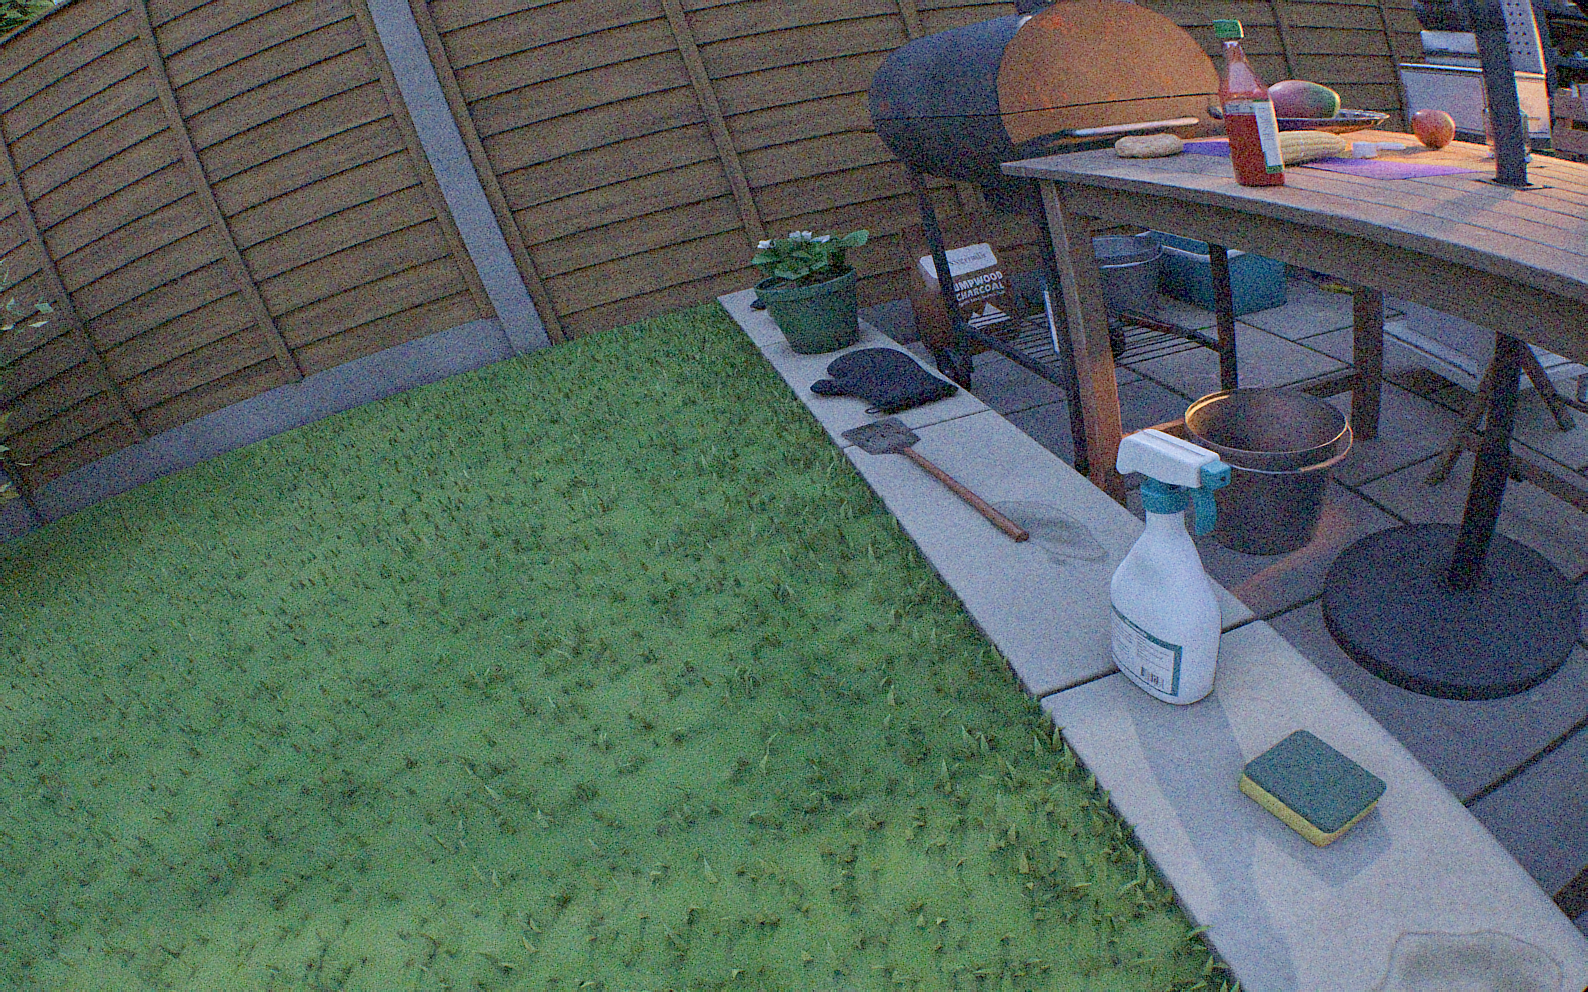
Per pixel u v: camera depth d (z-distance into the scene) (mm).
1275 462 1074
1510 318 448
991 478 1036
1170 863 491
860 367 1423
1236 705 606
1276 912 423
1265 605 1105
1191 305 2286
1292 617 1063
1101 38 1067
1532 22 842
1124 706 643
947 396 1287
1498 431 769
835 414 1327
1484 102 979
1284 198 624
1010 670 740
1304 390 1325
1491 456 789
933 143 1447
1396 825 446
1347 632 958
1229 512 1190
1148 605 594
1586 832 561
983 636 799
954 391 1283
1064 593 799
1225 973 407
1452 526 1051
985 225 2139
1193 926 451
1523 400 1375
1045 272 1333
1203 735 589
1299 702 585
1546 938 303
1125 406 1780
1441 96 1081
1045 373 1534
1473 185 601
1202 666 593
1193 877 473
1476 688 795
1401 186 624
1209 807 524
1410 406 1482
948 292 1871
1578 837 562
